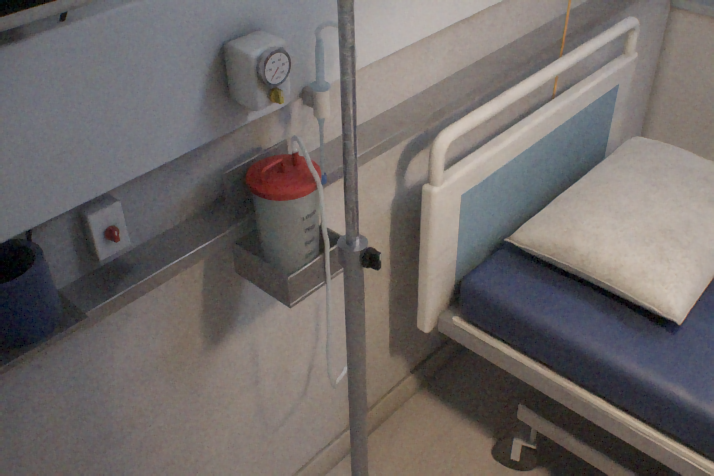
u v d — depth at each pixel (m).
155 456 1.577
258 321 1.655
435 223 1.691
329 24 1.264
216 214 1.385
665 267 1.609
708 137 2.826
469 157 1.737
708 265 1.639
